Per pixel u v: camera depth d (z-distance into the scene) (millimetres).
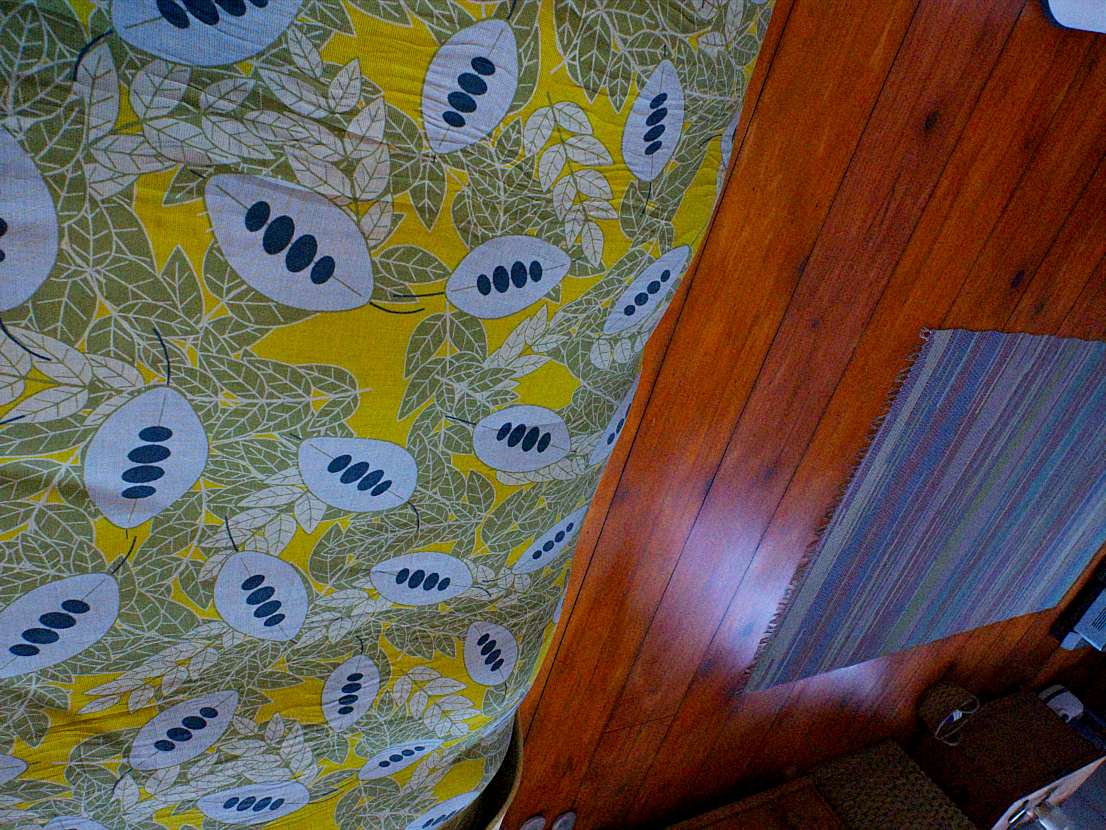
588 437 550
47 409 326
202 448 376
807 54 1294
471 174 365
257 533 427
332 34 301
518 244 402
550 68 348
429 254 374
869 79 1386
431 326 396
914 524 2457
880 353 1866
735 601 2196
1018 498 2738
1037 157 1737
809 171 1439
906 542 2502
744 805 2840
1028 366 2241
